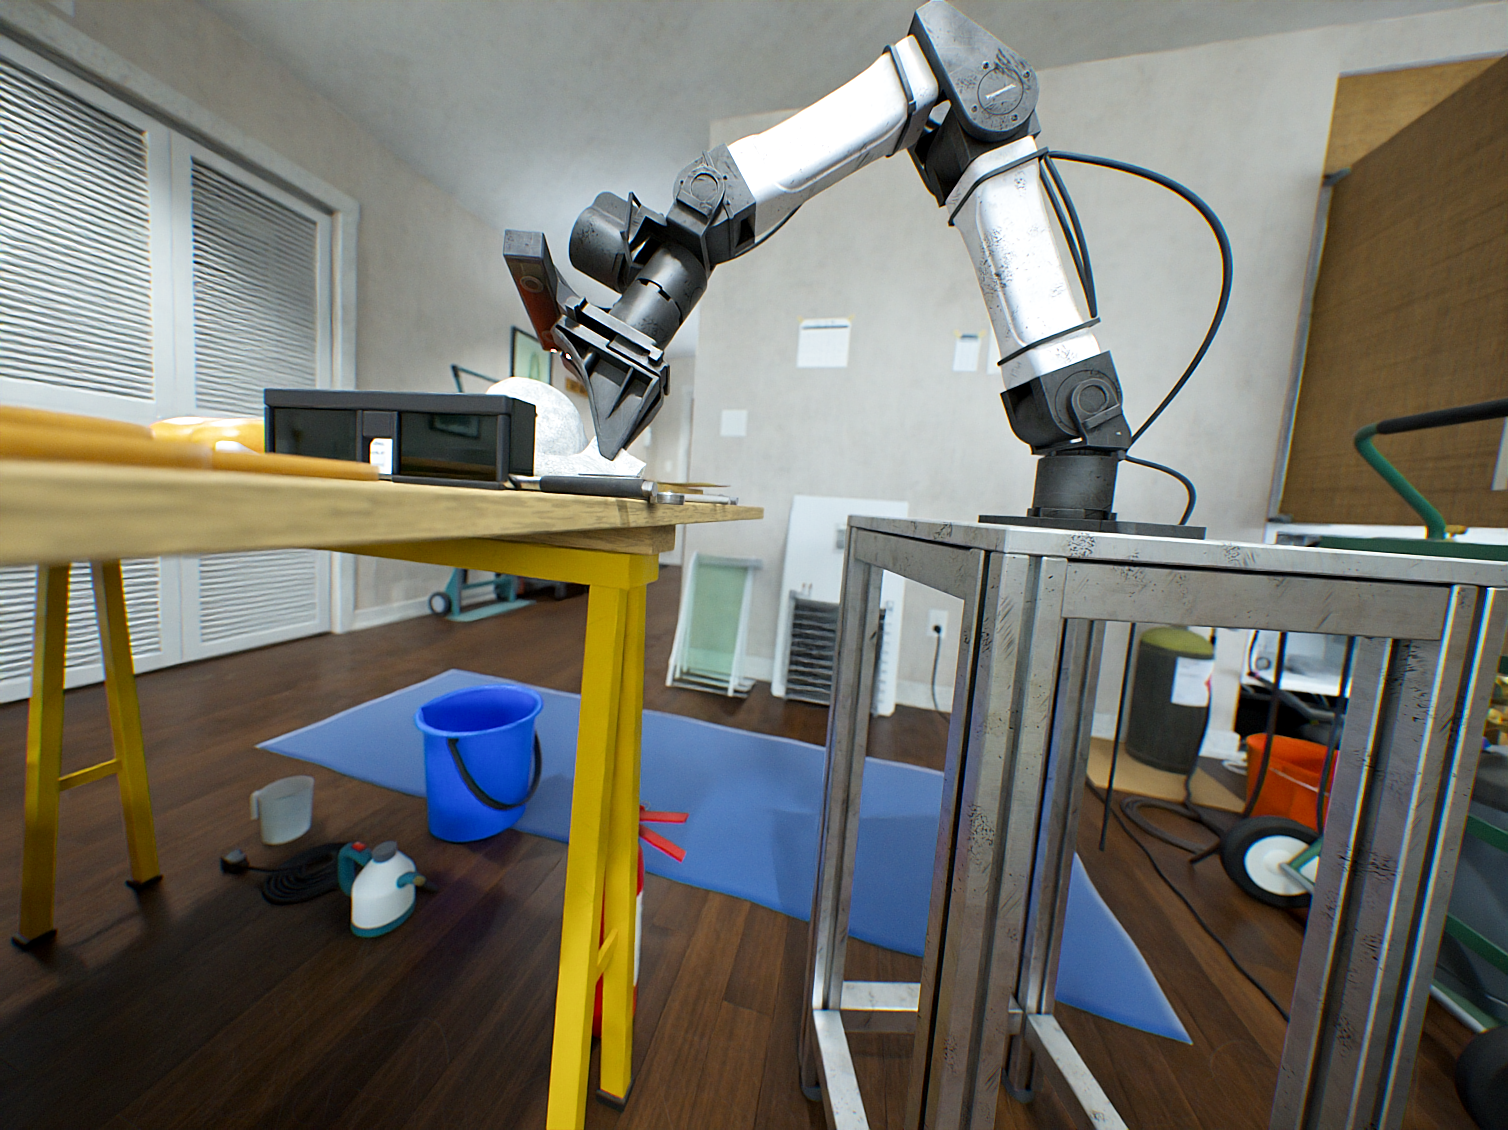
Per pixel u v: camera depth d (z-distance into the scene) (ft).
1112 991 2.680
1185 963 2.895
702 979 2.591
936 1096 1.038
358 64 6.363
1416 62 4.921
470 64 6.243
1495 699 2.892
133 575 5.658
